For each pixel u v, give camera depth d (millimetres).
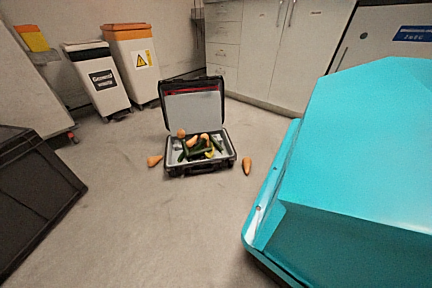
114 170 989
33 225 646
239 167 979
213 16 1460
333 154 291
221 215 743
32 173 626
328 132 355
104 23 1404
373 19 832
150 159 966
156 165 1013
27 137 601
